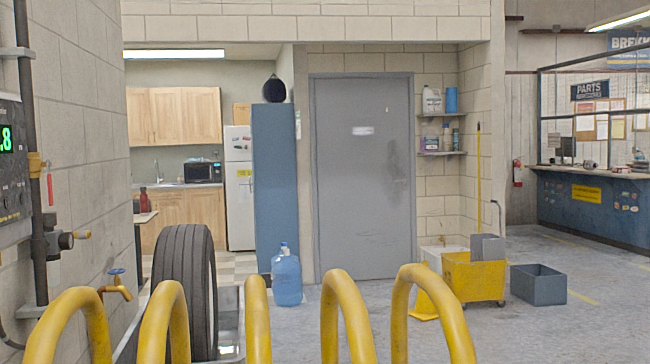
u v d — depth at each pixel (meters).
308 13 4.441
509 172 8.237
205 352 1.831
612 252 6.322
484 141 4.903
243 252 6.941
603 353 3.507
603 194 6.720
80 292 1.281
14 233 1.025
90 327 1.457
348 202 5.346
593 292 4.811
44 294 1.268
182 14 4.288
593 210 6.927
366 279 5.437
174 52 6.317
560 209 7.653
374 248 5.425
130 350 1.950
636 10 6.559
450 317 1.180
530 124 8.230
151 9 4.246
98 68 2.063
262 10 4.382
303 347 3.761
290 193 5.216
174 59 7.208
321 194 5.297
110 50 2.268
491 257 4.430
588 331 3.893
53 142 1.538
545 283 4.459
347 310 1.176
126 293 1.801
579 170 6.834
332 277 1.355
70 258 1.642
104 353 1.487
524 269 4.868
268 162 5.160
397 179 5.407
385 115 5.337
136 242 5.354
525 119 8.211
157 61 7.281
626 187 6.310
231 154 6.793
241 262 6.384
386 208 5.412
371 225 5.402
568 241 7.013
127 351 1.903
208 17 4.320
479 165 4.870
